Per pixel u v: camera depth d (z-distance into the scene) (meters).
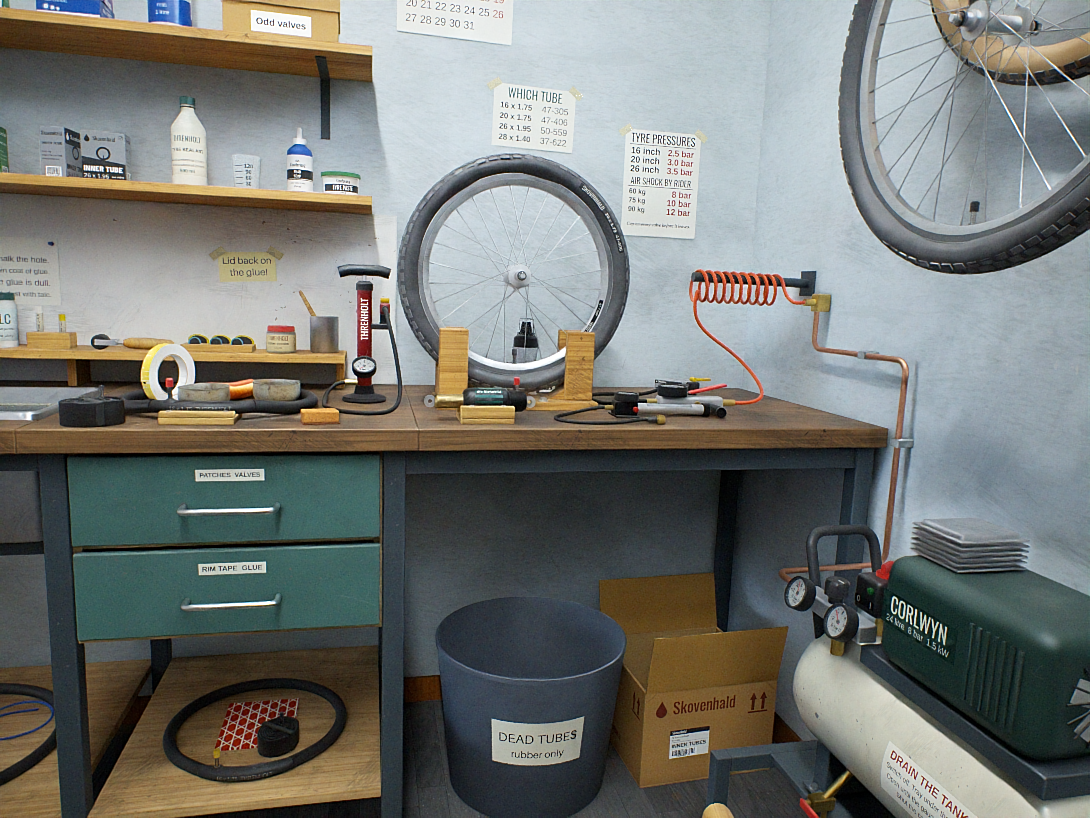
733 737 1.823
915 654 1.090
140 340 1.712
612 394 1.891
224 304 1.836
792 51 1.927
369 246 1.886
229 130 1.799
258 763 1.523
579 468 1.454
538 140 1.952
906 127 1.516
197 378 1.849
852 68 1.293
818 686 1.295
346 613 1.388
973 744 0.998
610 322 1.658
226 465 1.303
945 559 1.086
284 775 1.489
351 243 1.876
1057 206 0.902
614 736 1.931
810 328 1.845
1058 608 0.959
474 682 1.589
